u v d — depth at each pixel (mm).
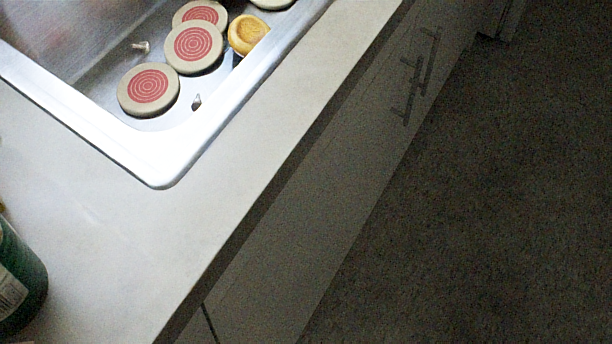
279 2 858
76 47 748
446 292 1367
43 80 525
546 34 1966
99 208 442
